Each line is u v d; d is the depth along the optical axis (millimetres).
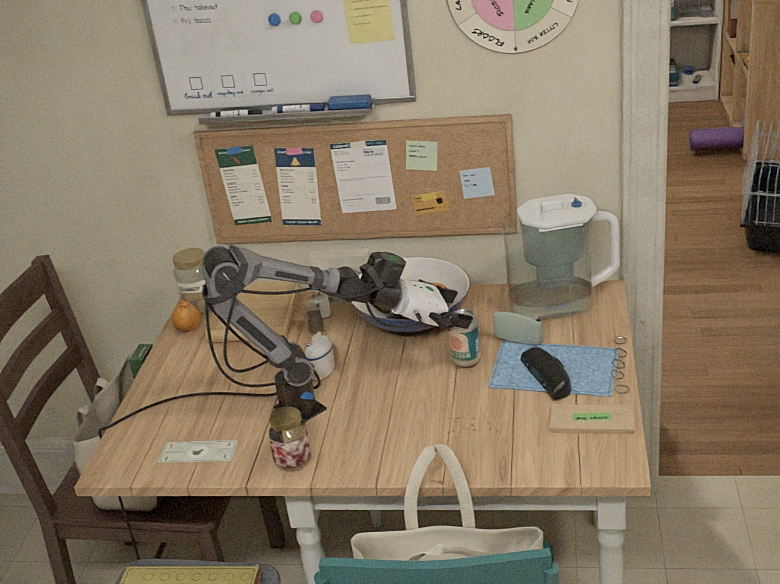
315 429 2219
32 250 2868
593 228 2639
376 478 2064
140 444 2238
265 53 2493
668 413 3328
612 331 2421
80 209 2784
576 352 2355
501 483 2014
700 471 3082
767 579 2707
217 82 2544
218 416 2295
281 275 2093
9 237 2855
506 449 2099
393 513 3063
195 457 2178
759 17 4521
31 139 2695
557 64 2436
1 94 2640
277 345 2156
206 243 2793
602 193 2588
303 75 2510
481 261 2724
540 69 2447
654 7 2330
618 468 2017
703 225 4362
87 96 2615
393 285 2203
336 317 2599
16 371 2458
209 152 2642
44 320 2604
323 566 1700
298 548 2979
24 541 3122
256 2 2433
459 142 2550
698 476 3065
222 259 2027
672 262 4130
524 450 2091
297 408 2240
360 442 2166
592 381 2257
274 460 2113
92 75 2585
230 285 2037
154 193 2734
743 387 3403
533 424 2158
